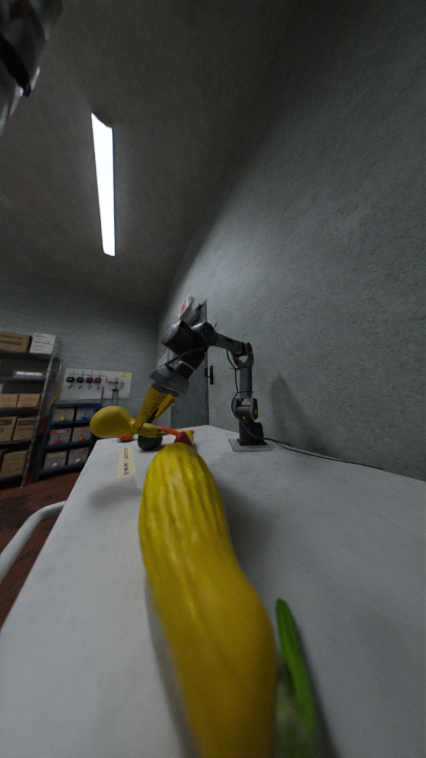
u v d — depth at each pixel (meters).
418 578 0.141
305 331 0.607
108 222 1.716
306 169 0.674
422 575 0.143
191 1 0.802
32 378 1.928
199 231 1.749
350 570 0.148
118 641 0.108
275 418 0.682
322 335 0.553
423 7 0.420
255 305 0.860
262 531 0.194
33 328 2.309
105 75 0.978
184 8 0.816
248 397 0.583
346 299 0.503
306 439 0.564
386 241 0.436
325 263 0.569
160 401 0.334
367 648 0.102
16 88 0.133
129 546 0.179
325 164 0.605
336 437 0.489
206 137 1.219
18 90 0.136
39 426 1.942
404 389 0.382
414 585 0.136
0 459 1.656
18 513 1.288
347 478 0.314
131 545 0.180
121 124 1.153
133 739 0.077
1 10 0.127
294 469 0.358
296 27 0.805
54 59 0.929
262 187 0.908
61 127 1.159
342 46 0.594
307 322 0.604
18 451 1.776
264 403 0.741
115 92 1.033
